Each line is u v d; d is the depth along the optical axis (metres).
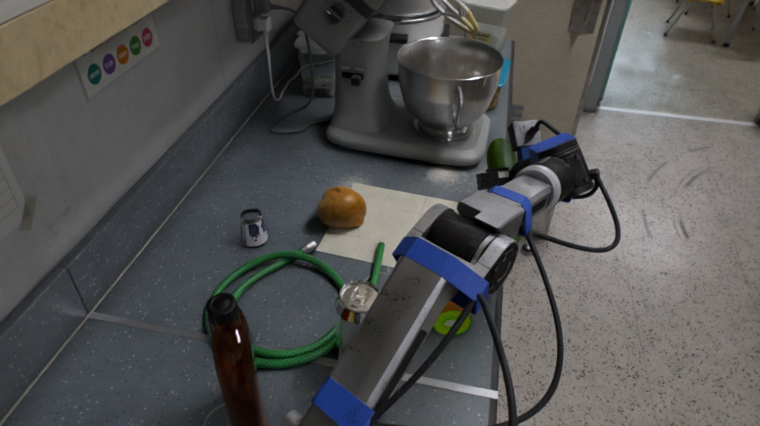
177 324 0.821
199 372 0.756
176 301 0.857
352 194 0.967
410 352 0.498
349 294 0.706
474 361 0.774
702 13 4.620
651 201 2.569
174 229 0.991
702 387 1.788
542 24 1.807
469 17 1.017
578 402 1.741
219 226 0.999
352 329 0.693
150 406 0.715
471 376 0.755
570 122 1.993
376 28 1.134
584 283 2.150
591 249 0.622
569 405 1.733
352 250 0.950
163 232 0.985
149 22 0.915
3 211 0.680
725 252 2.298
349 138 1.182
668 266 2.229
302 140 1.235
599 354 1.887
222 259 0.932
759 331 1.972
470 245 0.534
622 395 1.763
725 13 4.626
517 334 1.951
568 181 0.672
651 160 2.843
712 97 3.409
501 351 0.442
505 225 0.550
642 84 3.544
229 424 0.696
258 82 1.338
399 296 0.501
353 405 0.482
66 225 0.795
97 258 0.835
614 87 3.506
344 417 0.479
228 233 0.984
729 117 3.211
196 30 1.069
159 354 0.779
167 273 0.904
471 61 1.211
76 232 0.817
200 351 0.783
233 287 0.881
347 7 1.049
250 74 1.285
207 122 1.114
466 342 0.800
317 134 1.256
